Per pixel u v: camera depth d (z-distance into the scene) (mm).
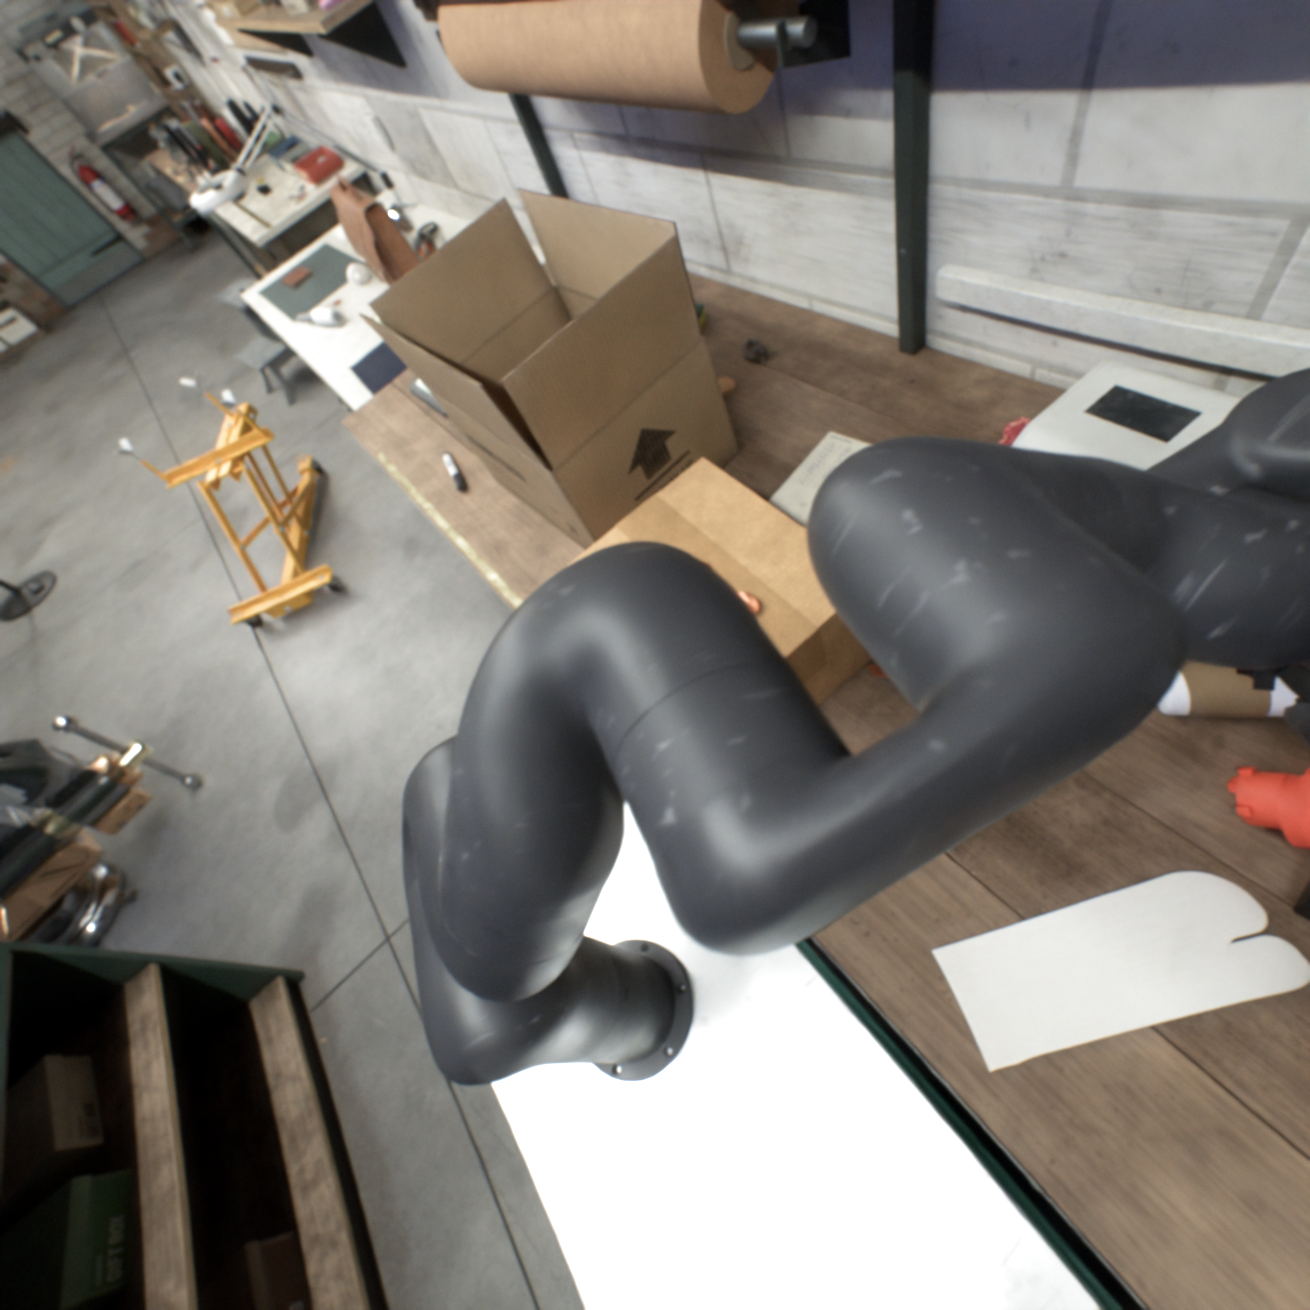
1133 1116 527
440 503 1285
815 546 266
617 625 251
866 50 826
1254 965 547
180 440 4085
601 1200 580
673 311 843
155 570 3326
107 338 5651
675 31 791
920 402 1006
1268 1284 471
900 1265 500
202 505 3538
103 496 3997
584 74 962
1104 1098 537
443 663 2303
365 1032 1688
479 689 263
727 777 205
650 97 903
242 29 2179
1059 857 632
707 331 1294
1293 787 555
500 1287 1324
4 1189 1217
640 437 923
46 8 5619
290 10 1739
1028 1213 983
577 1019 443
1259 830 595
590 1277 556
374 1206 1474
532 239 1964
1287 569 289
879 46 811
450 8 1161
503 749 259
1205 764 634
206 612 2974
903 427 990
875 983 627
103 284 6544
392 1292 1383
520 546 1137
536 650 260
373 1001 1725
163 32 3468
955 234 899
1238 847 593
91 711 2847
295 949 1887
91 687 2945
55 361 5736
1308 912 545
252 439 2609
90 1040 1422
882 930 648
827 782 195
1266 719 638
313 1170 1470
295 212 2688
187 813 2327
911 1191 518
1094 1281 945
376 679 2373
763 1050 597
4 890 1983
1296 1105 506
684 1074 608
